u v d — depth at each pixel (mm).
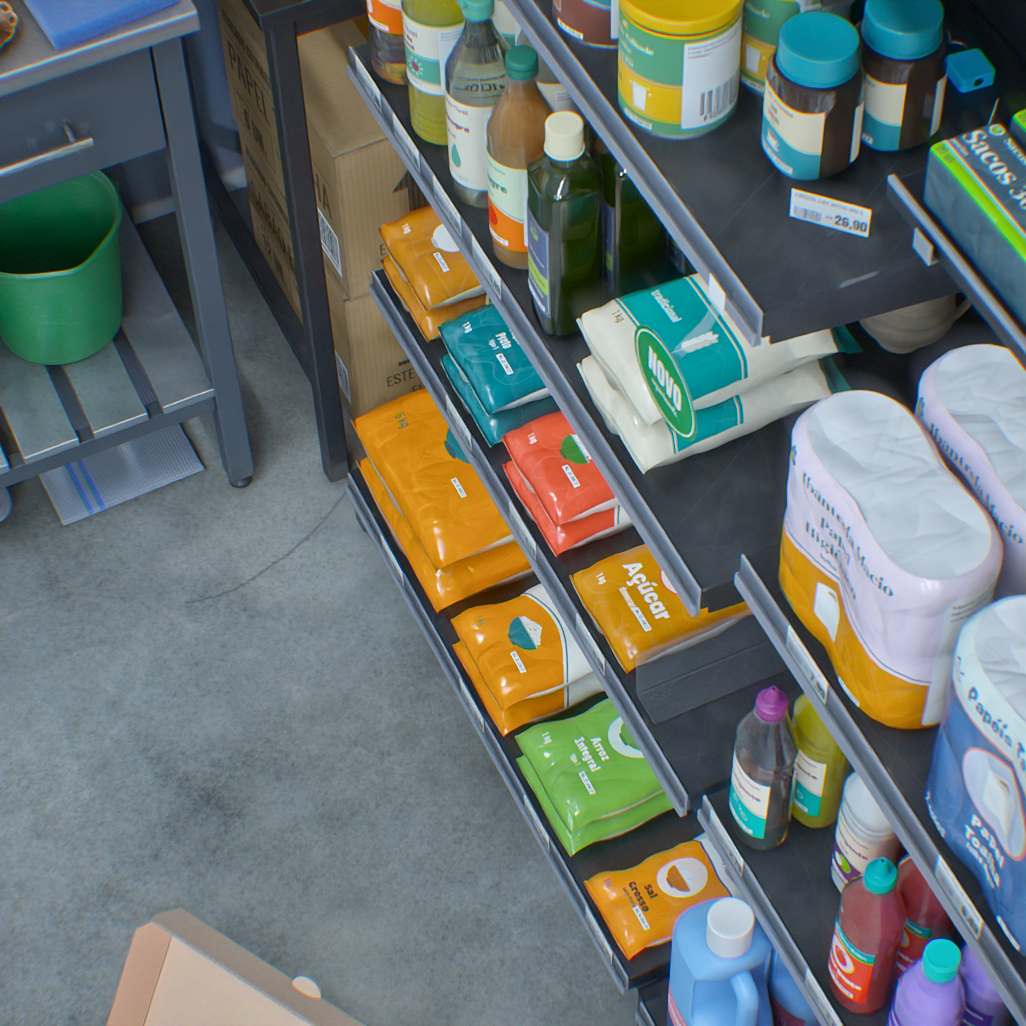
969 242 1644
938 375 1895
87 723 3054
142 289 3223
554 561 2574
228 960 2466
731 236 1909
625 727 2739
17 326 3079
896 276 1896
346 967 2835
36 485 3295
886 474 1835
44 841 2948
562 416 2569
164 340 3165
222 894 2898
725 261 1889
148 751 3027
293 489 3280
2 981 2829
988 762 1725
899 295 1921
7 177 2691
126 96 2682
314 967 2835
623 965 2663
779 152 1922
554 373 2286
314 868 2918
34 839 2950
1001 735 1686
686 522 2162
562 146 2116
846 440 1859
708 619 2473
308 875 2913
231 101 3328
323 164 2994
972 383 1892
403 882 2904
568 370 2276
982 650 1708
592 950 2841
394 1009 2799
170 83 2696
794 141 1899
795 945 2228
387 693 3073
